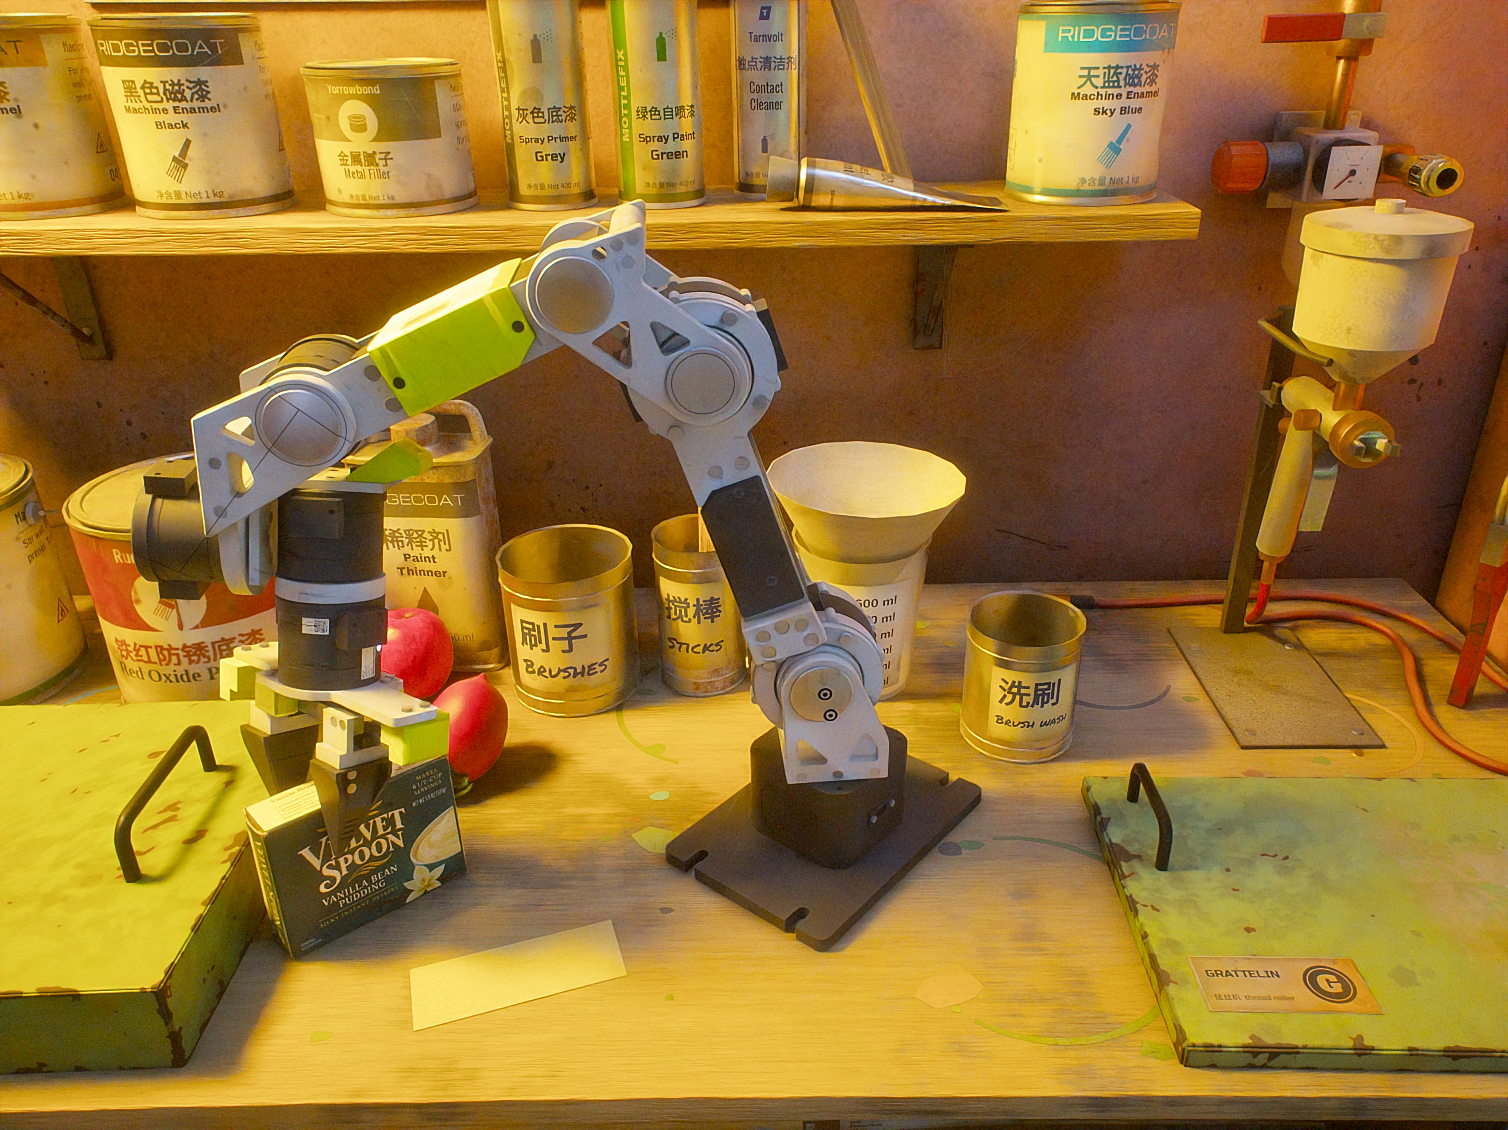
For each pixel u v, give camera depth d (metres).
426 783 0.684
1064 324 0.972
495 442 1.020
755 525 0.622
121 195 0.859
